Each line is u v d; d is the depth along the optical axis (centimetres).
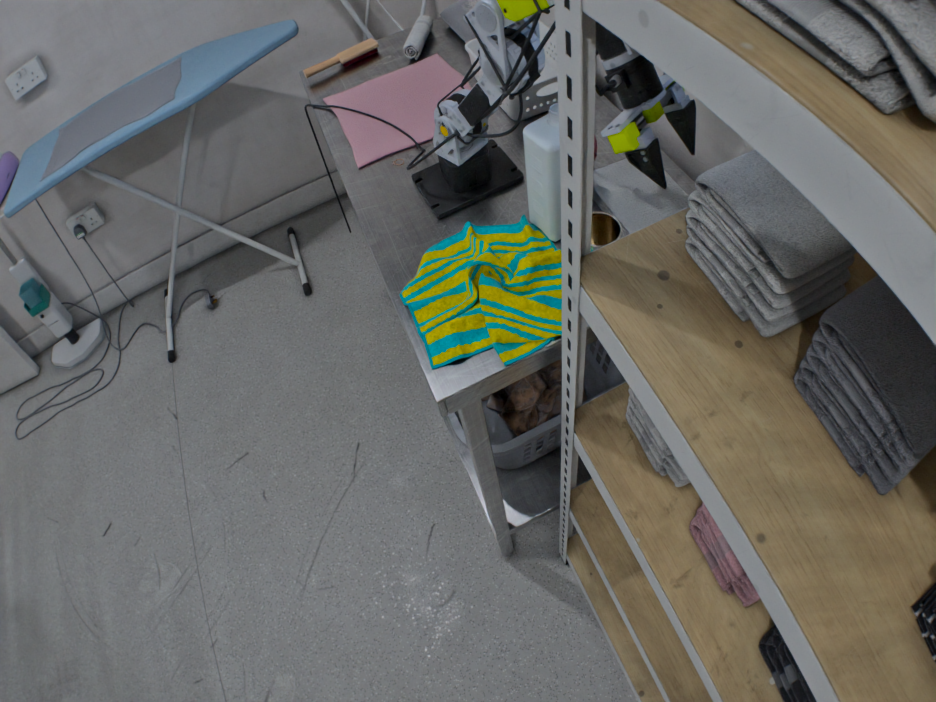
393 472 169.9
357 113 121.5
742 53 25.0
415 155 110.3
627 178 95.8
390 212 101.9
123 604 154.0
